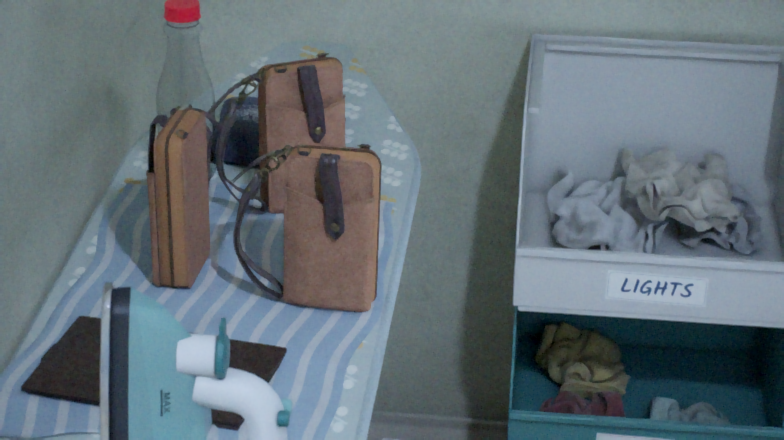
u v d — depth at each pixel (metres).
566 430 2.660
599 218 2.709
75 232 2.313
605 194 2.818
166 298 1.921
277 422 1.438
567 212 2.753
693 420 2.742
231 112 2.042
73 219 2.299
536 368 2.935
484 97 2.874
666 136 2.831
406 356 3.107
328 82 2.052
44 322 1.874
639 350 2.990
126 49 2.525
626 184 2.724
